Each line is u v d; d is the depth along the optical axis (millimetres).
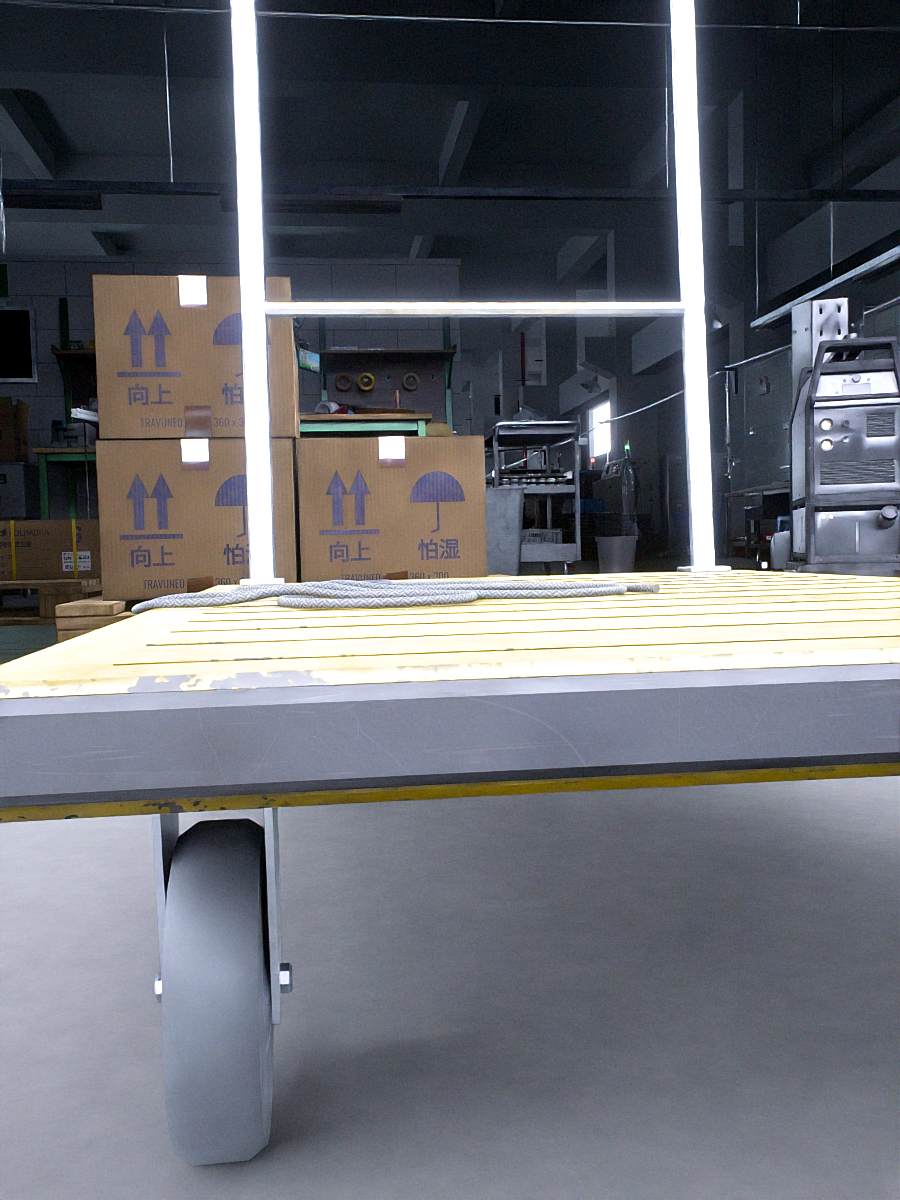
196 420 2067
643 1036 517
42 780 304
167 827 418
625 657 336
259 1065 378
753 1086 468
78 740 304
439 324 6999
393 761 315
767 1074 479
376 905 714
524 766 320
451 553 2135
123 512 2060
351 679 322
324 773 313
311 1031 531
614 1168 410
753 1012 541
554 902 711
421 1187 401
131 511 2061
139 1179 412
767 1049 502
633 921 672
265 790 314
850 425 3648
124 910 719
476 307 1191
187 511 2073
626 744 323
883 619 455
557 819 923
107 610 1958
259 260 1164
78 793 305
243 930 383
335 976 598
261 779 311
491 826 906
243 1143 386
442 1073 486
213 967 376
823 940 634
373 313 1180
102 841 893
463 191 7582
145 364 2051
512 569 4486
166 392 2058
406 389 6923
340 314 1177
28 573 4075
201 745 308
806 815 918
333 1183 405
